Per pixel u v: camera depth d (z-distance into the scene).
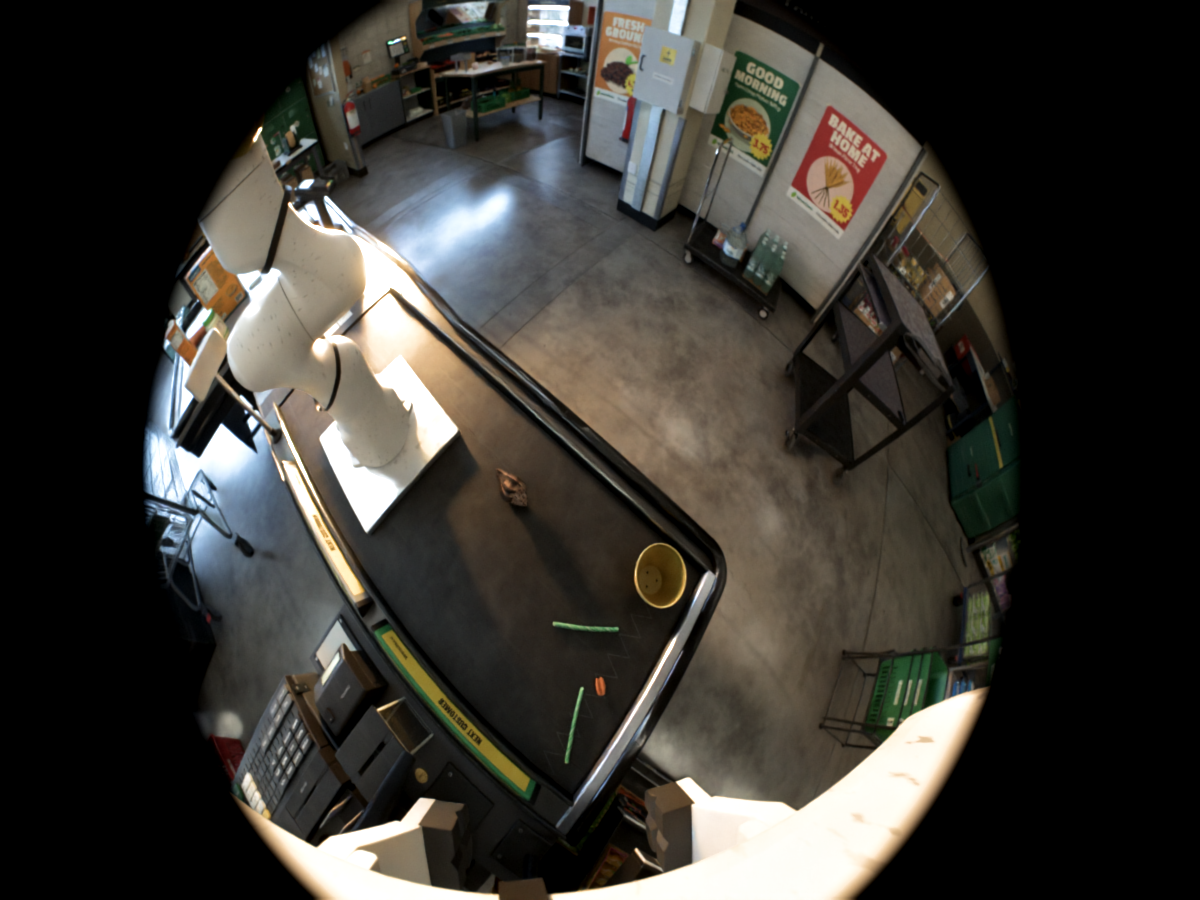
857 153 1.216
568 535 0.608
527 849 0.385
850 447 1.690
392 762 0.332
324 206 0.784
